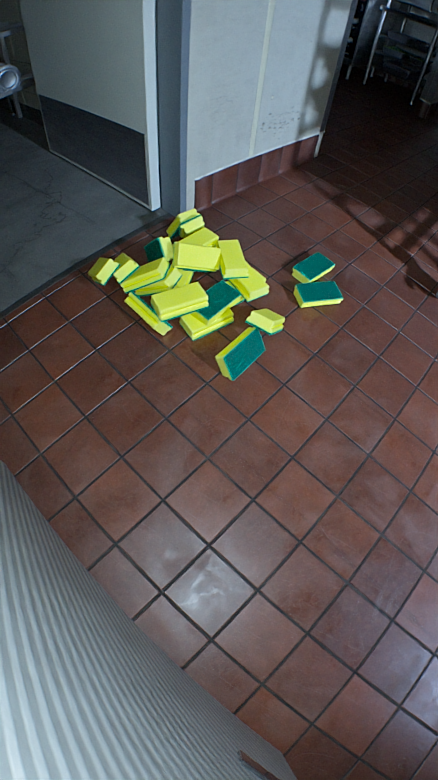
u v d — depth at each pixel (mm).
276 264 1349
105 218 1415
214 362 1111
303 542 880
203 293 1080
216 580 819
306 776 598
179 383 1067
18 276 1226
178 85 963
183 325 1147
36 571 468
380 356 1185
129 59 937
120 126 1199
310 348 1170
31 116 1924
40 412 982
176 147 1166
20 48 1502
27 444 933
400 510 936
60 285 1216
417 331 1258
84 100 1222
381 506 938
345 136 2076
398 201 1710
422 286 1389
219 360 1045
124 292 1219
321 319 1234
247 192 1585
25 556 478
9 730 159
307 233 1467
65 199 1475
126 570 810
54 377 1040
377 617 795
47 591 441
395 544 890
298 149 1677
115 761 213
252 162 1504
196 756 328
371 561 864
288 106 1390
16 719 173
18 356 1063
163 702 423
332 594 820
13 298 1174
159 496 908
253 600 802
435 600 819
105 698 306
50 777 147
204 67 968
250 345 1081
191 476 939
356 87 2811
